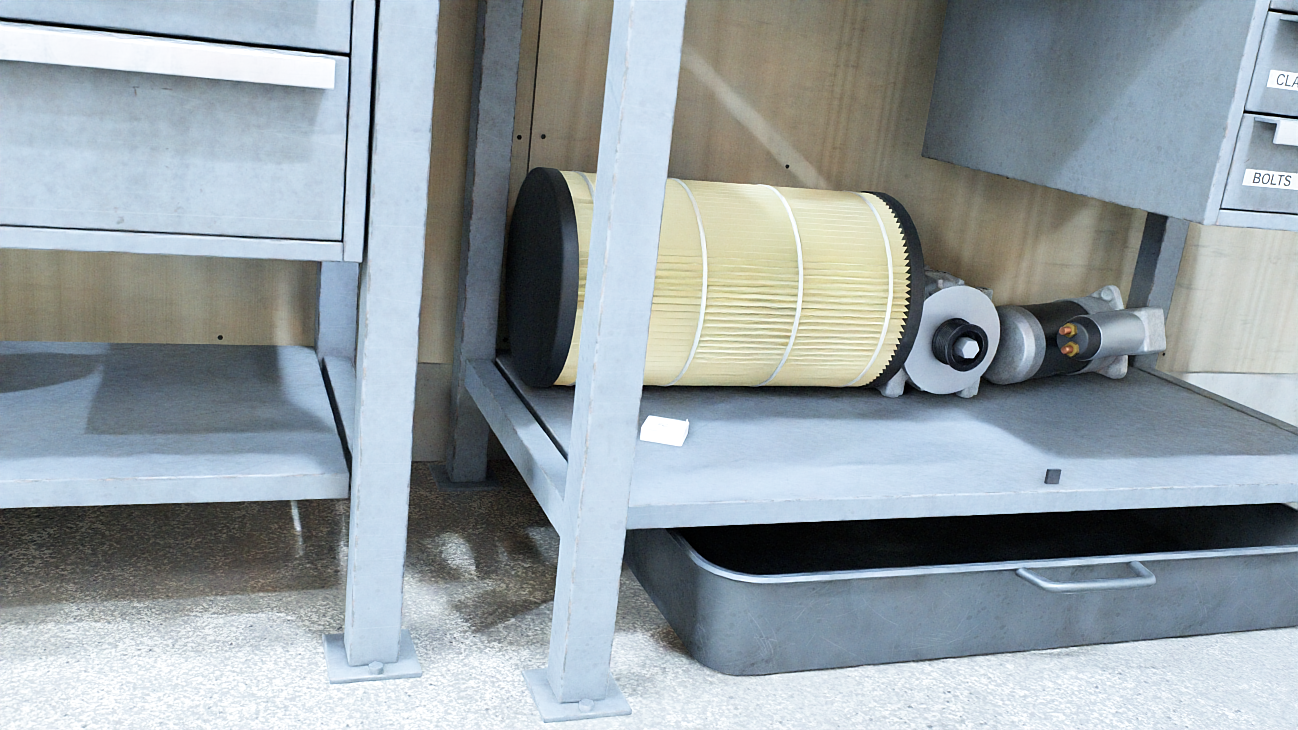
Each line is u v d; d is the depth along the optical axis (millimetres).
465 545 1490
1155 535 1792
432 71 1034
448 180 1642
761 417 1513
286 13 984
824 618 1259
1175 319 2167
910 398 1681
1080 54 1436
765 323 1495
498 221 1580
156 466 1140
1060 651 1396
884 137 1853
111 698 1090
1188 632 1467
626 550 1476
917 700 1251
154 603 1264
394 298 1082
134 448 1177
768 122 1779
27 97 939
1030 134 1522
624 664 1253
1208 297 2178
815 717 1196
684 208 1472
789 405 1579
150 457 1160
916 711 1229
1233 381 2264
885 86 1827
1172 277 2005
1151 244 1998
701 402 1547
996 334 1674
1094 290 2083
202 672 1148
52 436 1183
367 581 1155
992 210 1961
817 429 1492
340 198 1043
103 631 1199
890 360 1591
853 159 1846
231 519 1485
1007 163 1565
